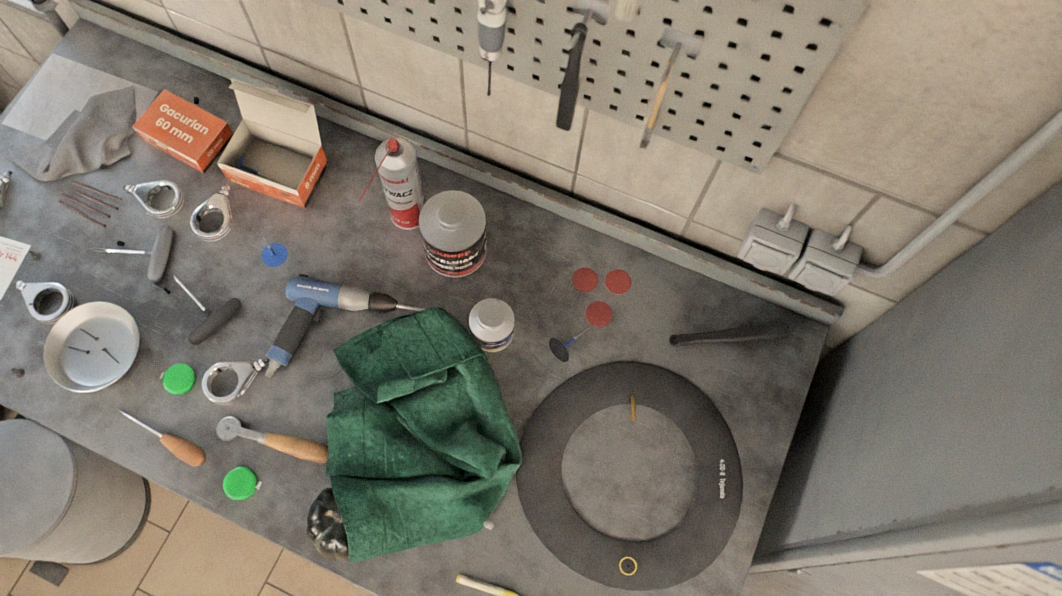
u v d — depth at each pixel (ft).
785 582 4.476
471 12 3.389
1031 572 2.456
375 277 4.462
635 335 4.344
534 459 4.079
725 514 3.985
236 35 4.628
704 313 4.391
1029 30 2.428
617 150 3.953
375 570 3.905
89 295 4.417
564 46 3.319
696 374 4.266
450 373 4.146
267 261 4.489
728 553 3.939
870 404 3.733
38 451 5.595
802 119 3.198
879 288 4.019
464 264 4.317
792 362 4.291
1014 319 2.718
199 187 4.662
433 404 4.054
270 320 4.368
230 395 4.145
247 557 6.667
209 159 4.675
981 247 3.249
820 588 4.182
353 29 4.035
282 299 4.413
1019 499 2.243
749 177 3.676
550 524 3.964
